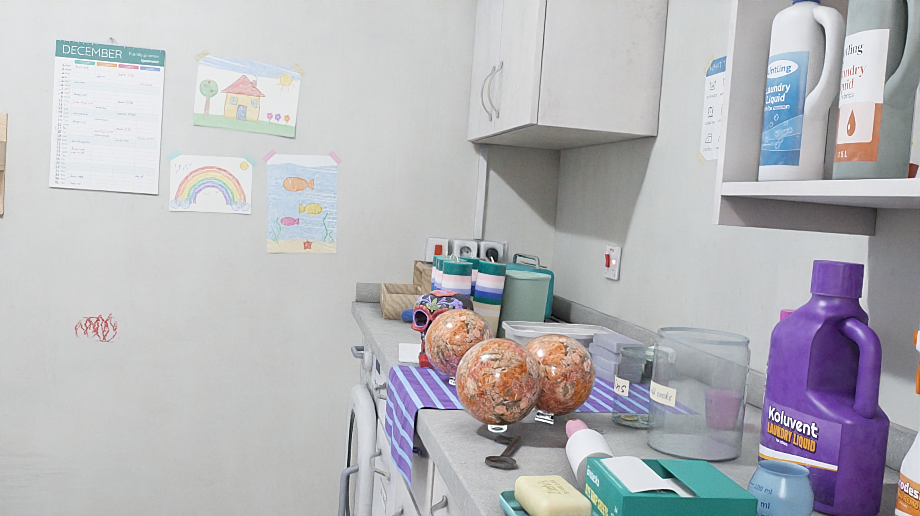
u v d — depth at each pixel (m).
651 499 0.840
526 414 1.201
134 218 2.519
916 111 1.203
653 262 2.035
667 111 2.006
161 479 2.593
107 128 2.478
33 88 2.434
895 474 1.157
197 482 2.616
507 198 2.750
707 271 1.774
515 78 2.136
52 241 2.477
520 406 1.178
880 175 0.947
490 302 1.902
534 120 1.987
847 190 0.938
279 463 2.664
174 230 2.545
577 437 1.059
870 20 0.949
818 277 1.013
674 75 1.980
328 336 2.665
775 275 1.528
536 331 1.901
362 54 2.620
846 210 1.258
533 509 0.856
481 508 0.917
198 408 2.600
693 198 1.853
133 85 2.483
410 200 2.685
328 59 2.600
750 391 1.549
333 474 2.702
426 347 1.514
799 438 1.003
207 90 2.532
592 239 2.445
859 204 1.169
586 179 2.523
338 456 2.701
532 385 1.184
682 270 1.885
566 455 1.140
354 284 2.669
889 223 1.245
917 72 0.915
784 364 1.038
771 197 1.155
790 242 1.488
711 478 0.914
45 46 2.432
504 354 1.183
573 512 0.842
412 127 2.669
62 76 2.442
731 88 1.205
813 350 0.995
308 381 2.663
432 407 1.341
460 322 1.488
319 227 2.631
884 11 0.939
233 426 2.626
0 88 2.416
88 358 2.523
